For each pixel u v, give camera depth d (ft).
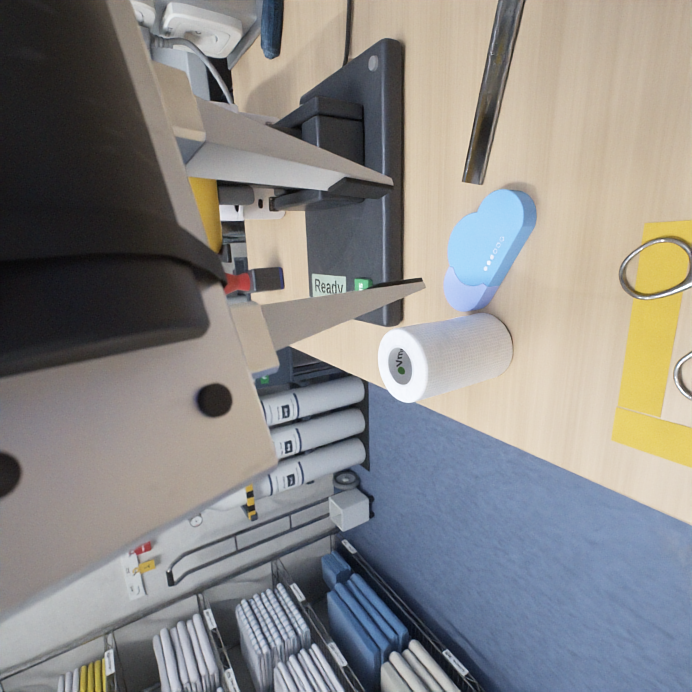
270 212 1.590
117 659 5.981
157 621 6.195
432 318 1.025
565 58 0.659
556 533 4.047
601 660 3.855
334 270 1.262
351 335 1.366
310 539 7.286
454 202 0.903
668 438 0.623
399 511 6.391
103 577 5.621
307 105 0.974
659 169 0.578
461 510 5.176
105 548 0.180
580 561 3.872
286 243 1.676
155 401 0.209
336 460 6.622
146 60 0.248
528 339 0.804
